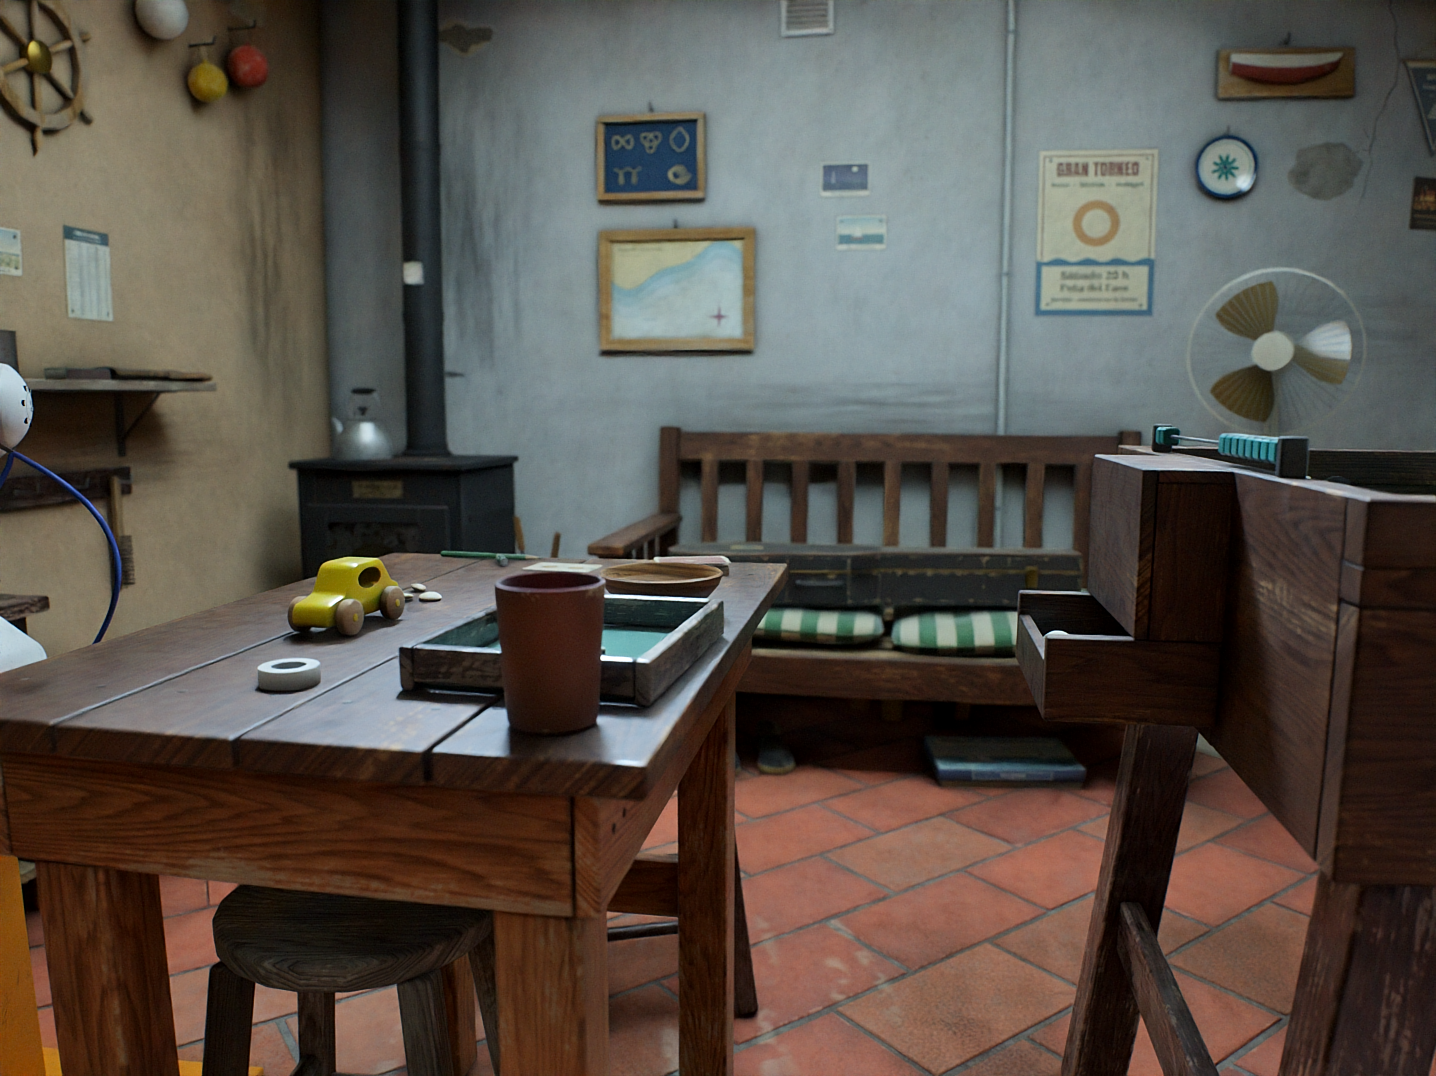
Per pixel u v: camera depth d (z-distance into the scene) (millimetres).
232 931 976
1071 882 2089
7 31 2178
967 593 2745
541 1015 726
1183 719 876
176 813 734
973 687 2563
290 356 3326
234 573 3070
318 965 924
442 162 3399
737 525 3397
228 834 729
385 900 1047
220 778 723
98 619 2528
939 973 1755
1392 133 2927
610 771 631
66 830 752
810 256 3248
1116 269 3103
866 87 3154
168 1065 847
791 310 3279
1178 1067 1007
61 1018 799
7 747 703
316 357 3478
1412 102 2907
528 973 724
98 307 2493
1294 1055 716
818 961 1797
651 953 1822
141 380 2479
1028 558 2713
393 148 3420
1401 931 654
